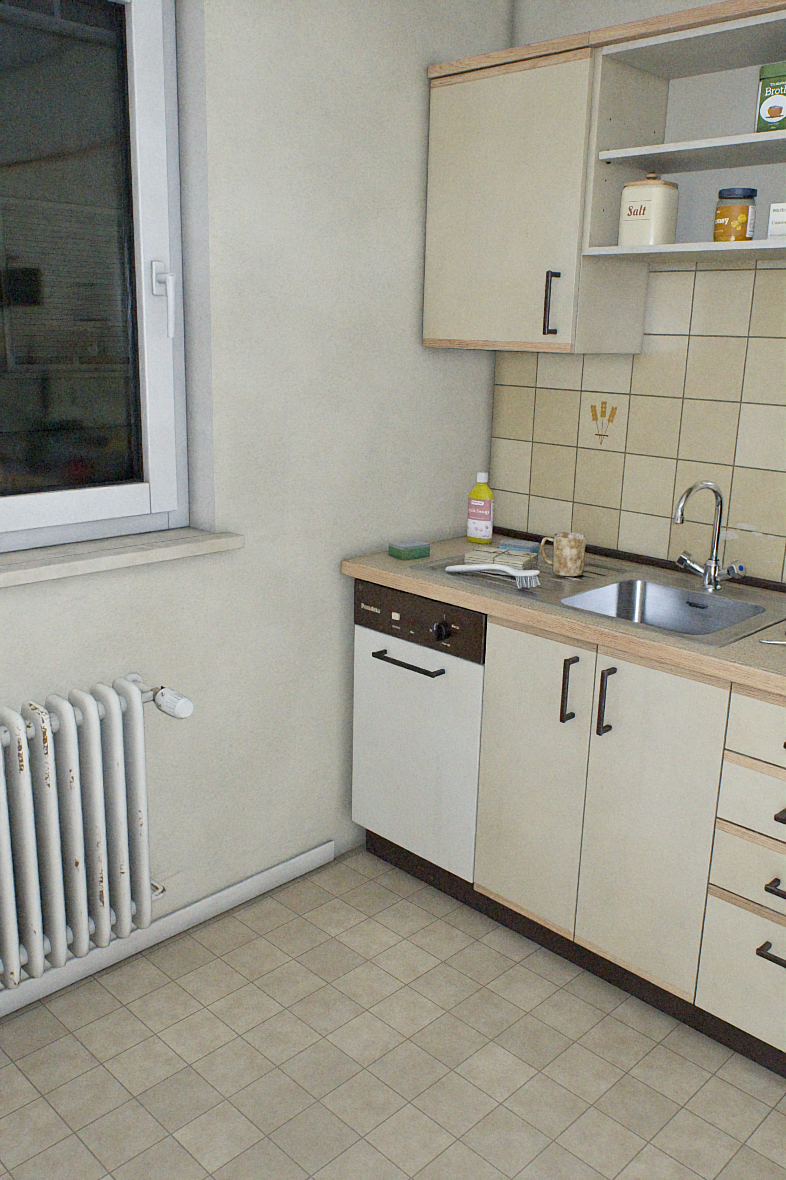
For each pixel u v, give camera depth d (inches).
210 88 80.81
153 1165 69.21
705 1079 78.56
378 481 103.38
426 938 95.80
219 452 88.45
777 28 76.48
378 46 92.21
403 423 104.33
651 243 86.36
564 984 89.57
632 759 81.32
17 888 78.39
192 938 94.85
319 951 93.38
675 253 85.11
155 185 82.36
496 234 94.78
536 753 88.45
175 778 92.10
